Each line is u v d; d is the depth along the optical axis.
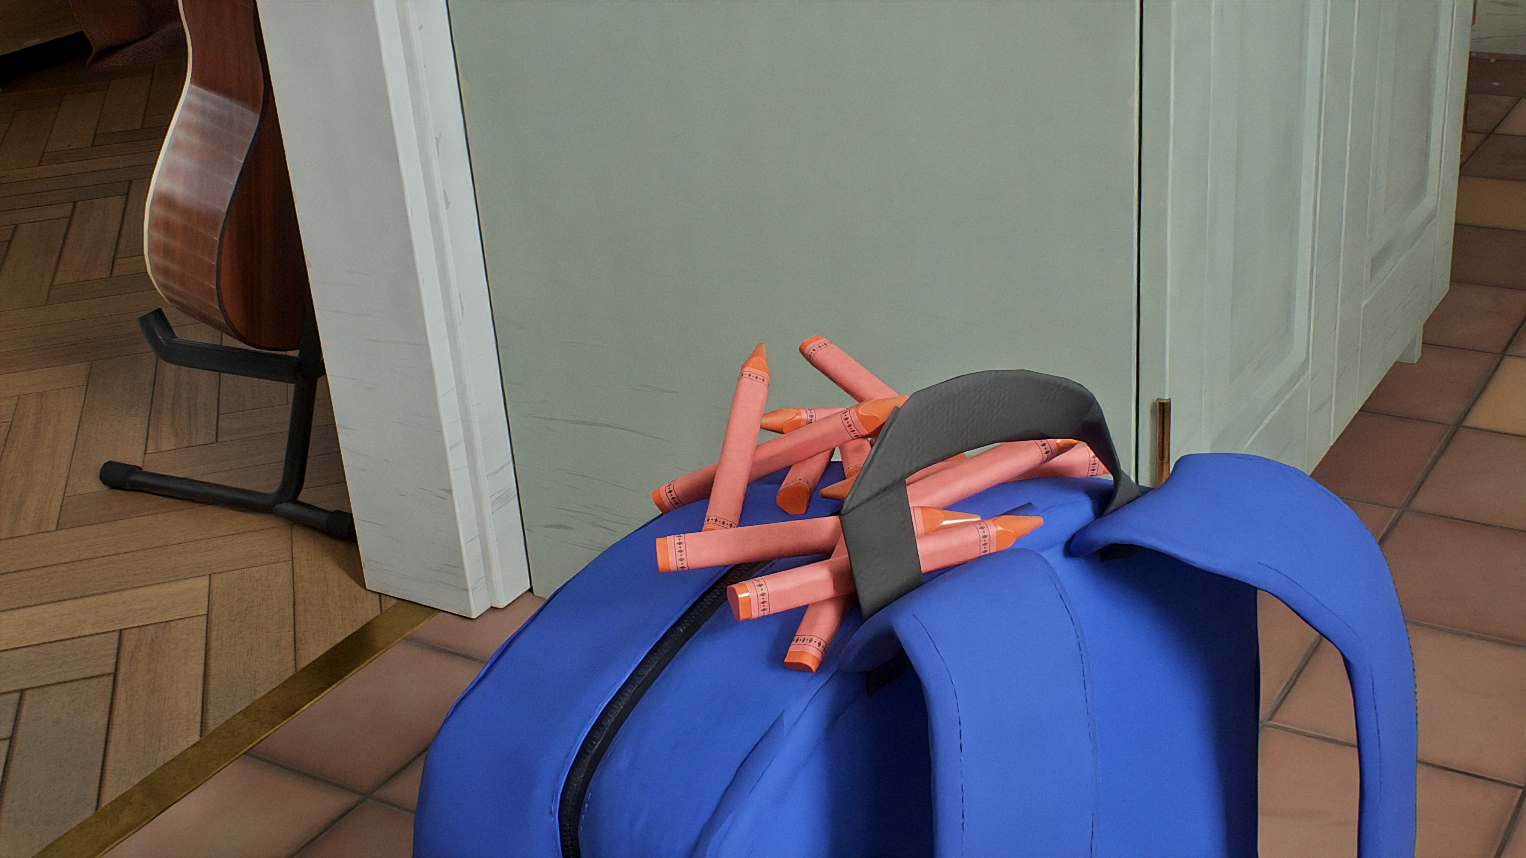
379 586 1.475
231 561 1.549
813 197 1.179
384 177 1.296
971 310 1.151
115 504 1.659
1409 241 1.539
